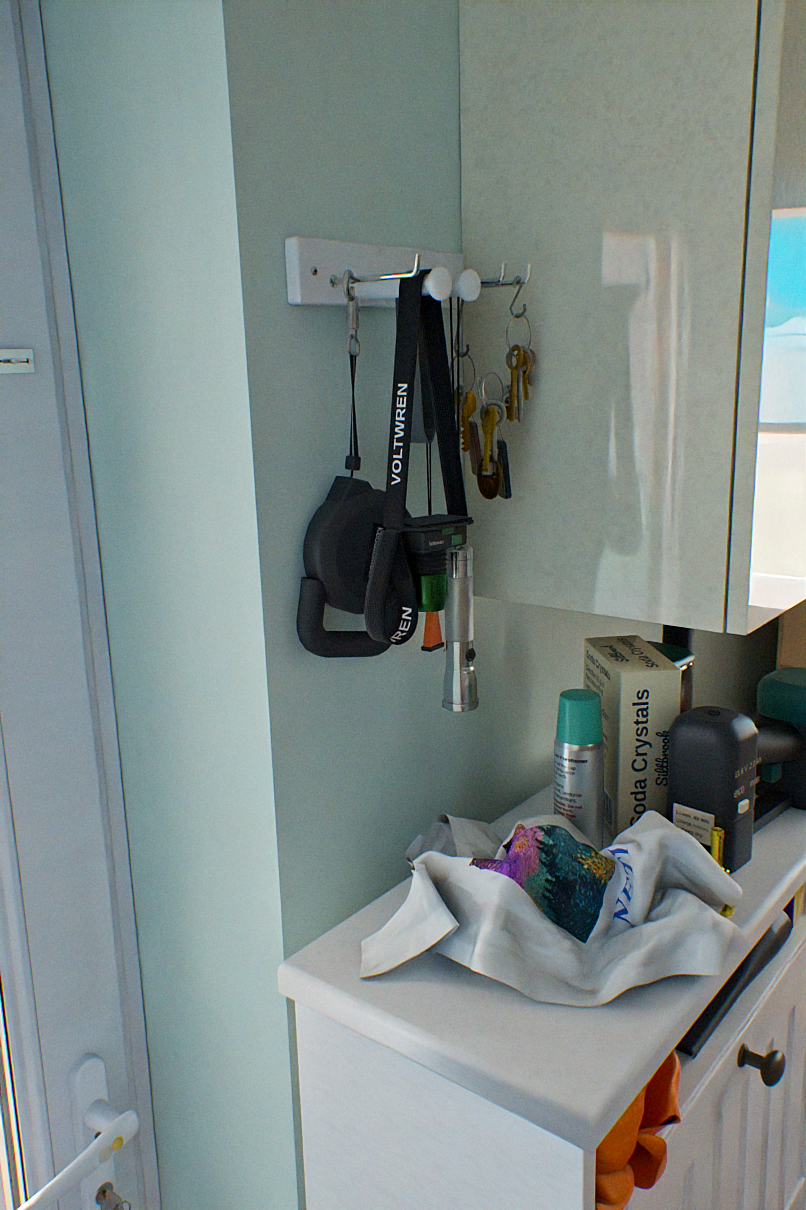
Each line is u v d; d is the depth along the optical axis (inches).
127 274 33.13
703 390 33.48
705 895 32.37
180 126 30.26
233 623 33.40
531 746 47.21
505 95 35.77
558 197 35.29
